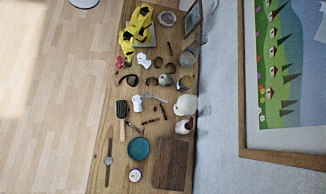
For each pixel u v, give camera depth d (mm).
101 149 803
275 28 445
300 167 320
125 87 894
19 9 1763
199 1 886
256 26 525
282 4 434
